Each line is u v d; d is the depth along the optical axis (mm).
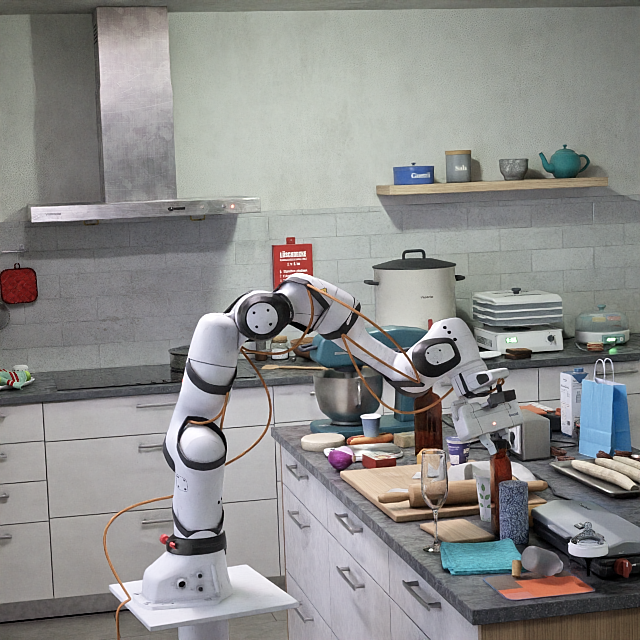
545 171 6508
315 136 6259
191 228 6172
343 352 4382
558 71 6475
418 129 6358
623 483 3596
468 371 3224
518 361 5909
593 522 3009
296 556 4472
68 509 5580
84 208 5577
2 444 5501
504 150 6455
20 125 5980
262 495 5746
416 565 3056
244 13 6139
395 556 3313
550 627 2763
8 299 5967
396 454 4076
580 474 3797
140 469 5627
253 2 5801
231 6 5920
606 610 2764
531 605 2728
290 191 6259
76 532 5596
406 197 6377
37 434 5525
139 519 5646
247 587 3269
